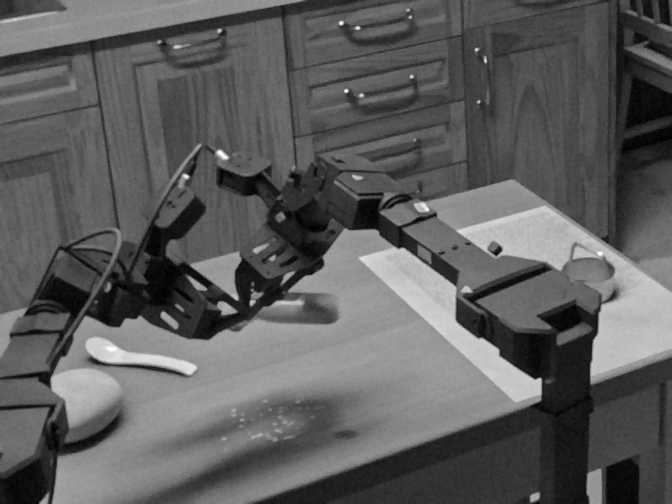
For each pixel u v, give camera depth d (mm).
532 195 2154
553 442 1276
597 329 1290
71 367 1734
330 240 1572
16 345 1243
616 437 1797
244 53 3065
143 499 1499
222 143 3103
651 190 4255
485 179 3497
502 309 1255
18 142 2870
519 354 1235
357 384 1692
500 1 3356
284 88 3134
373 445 1580
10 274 2955
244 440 1592
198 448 1580
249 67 3083
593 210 3708
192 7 2931
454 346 1766
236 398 1668
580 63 3536
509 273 1310
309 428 1611
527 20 3404
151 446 1584
